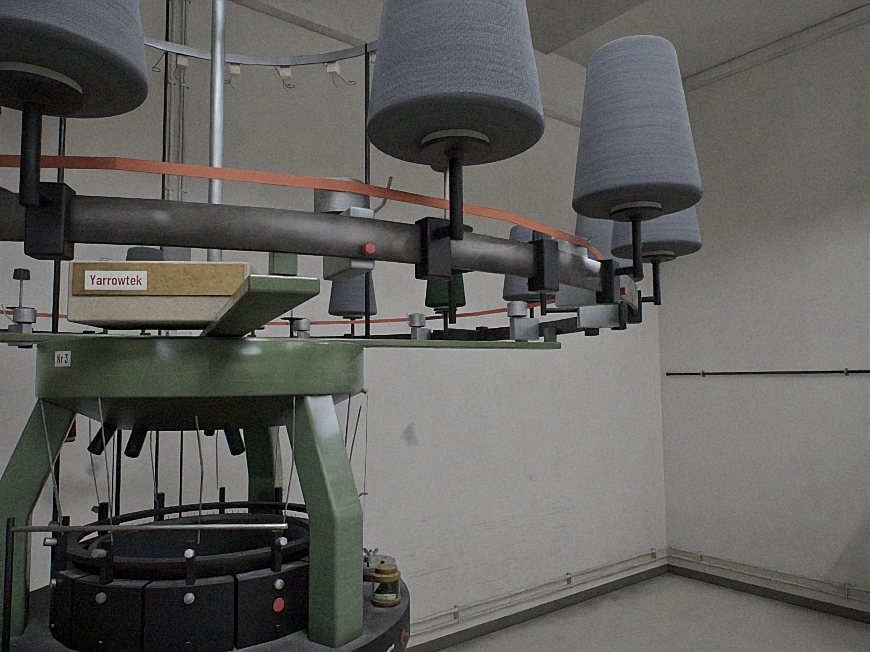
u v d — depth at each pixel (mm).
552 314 5361
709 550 5810
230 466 3606
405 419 4366
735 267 5728
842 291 5044
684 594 5494
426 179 4621
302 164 4012
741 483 5607
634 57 885
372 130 646
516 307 1853
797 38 5294
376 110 621
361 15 4366
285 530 1592
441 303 1950
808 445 5193
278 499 1714
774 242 5470
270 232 613
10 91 516
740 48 5555
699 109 6064
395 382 4336
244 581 1176
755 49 5575
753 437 5542
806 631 4673
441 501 4509
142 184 3416
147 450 3343
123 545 1458
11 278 3025
